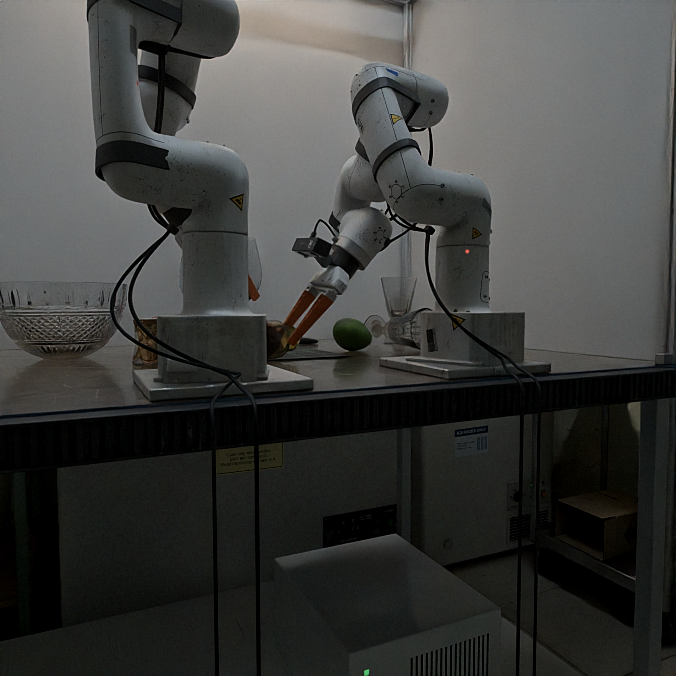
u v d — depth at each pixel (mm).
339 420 629
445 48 1472
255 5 1433
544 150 1175
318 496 1694
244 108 1435
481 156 1355
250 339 625
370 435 1760
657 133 949
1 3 1200
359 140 995
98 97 597
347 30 1546
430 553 1956
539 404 702
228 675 1110
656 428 922
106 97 589
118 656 1171
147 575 1491
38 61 1234
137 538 1476
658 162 949
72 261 1284
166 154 610
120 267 1328
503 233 1293
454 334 796
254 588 1449
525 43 1216
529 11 1203
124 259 1331
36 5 1227
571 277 1120
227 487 1572
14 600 1505
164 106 743
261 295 1480
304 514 1677
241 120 1433
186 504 1526
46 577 1972
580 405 786
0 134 1211
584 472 2241
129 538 1467
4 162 1217
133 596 1479
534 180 1203
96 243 1303
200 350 620
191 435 556
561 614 1730
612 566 1726
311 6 1498
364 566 1157
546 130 1169
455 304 820
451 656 955
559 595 1843
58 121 1257
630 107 993
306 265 1530
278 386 637
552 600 1812
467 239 811
